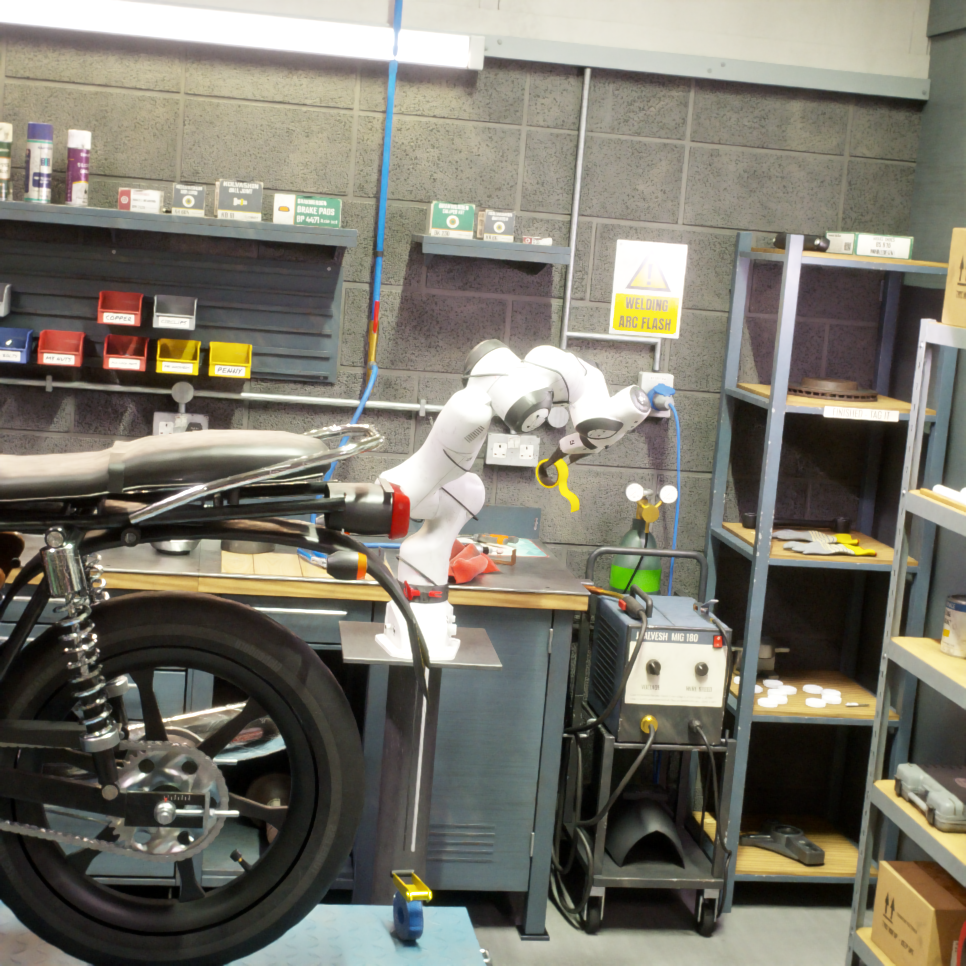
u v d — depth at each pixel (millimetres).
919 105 4904
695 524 4999
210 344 4601
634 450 4937
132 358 4506
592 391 3963
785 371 4448
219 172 4642
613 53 4711
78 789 2490
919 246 4870
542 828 4340
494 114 4730
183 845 2569
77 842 2536
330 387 4779
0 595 2430
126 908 2630
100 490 2434
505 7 4686
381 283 4755
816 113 4864
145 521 2465
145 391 4672
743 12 4795
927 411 4527
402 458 4842
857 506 5066
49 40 4525
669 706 4367
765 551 4516
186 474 2461
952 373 4517
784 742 5147
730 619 5061
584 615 4675
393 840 3877
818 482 5040
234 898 2649
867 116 4887
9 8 4428
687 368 4923
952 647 4051
